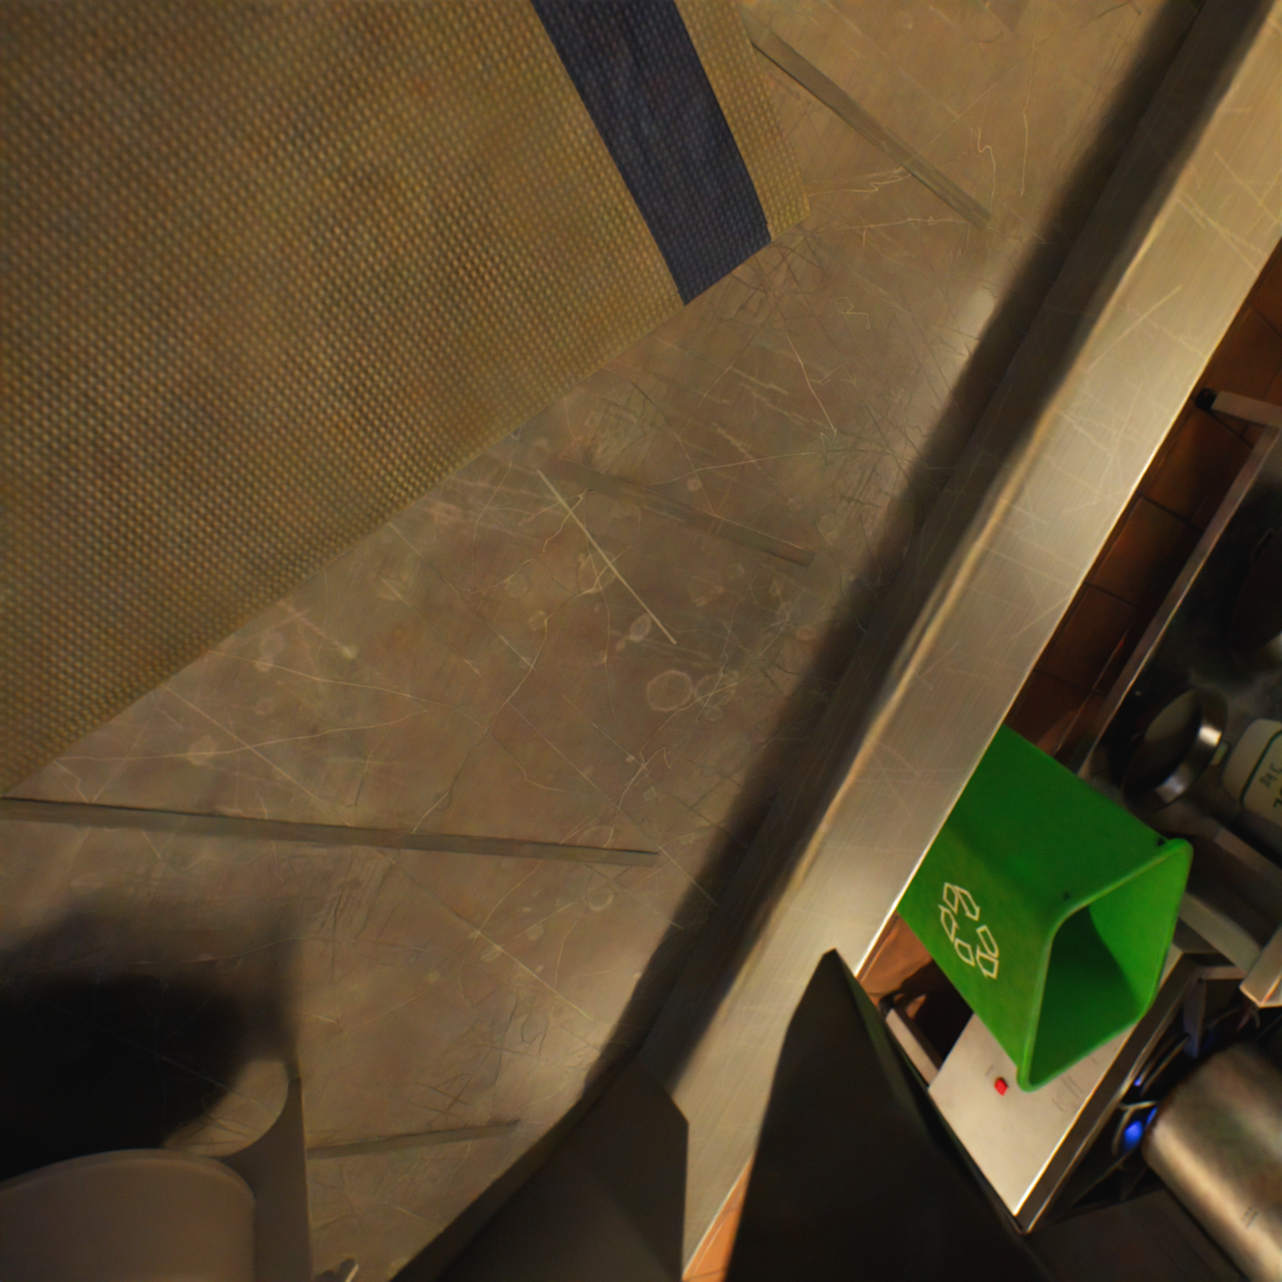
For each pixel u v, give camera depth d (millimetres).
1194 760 1829
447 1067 222
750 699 225
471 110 132
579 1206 74
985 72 189
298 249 129
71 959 165
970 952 1372
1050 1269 2160
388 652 173
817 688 235
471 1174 241
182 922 173
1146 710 1677
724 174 156
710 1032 241
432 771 188
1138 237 208
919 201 193
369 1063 209
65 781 153
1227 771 1951
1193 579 1606
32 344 118
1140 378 223
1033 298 220
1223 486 1864
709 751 225
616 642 198
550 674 193
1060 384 213
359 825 184
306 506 144
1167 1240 1992
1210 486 1845
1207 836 2053
